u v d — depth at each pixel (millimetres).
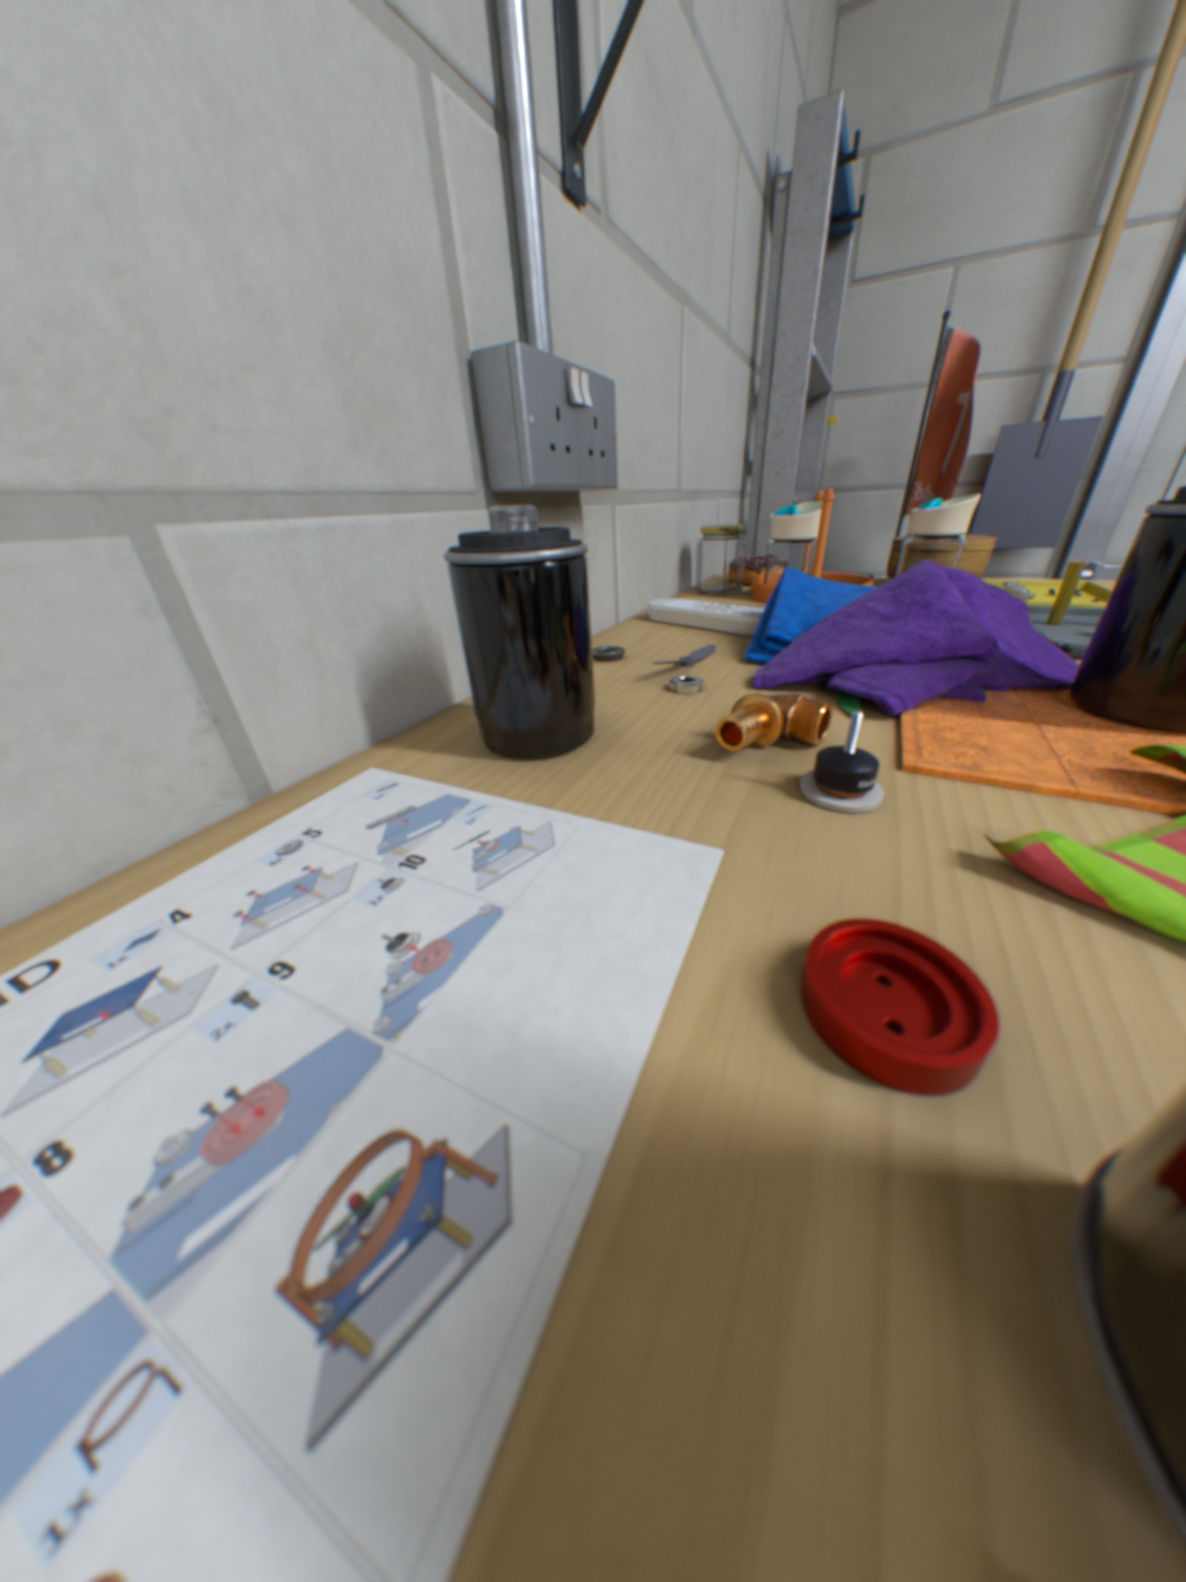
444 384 319
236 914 183
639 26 433
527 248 341
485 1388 81
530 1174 107
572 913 176
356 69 240
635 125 454
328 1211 103
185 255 197
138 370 191
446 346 315
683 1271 93
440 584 346
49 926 183
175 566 213
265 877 202
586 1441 77
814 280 815
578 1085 123
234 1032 141
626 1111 118
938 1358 82
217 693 237
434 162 286
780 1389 80
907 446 1266
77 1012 149
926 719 301
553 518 452
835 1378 81
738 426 922
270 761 263
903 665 333
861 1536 69
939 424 1104
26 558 175
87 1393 83
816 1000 131
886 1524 69
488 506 377
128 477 194
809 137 747
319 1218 102
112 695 202
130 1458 77
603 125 416
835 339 1131
